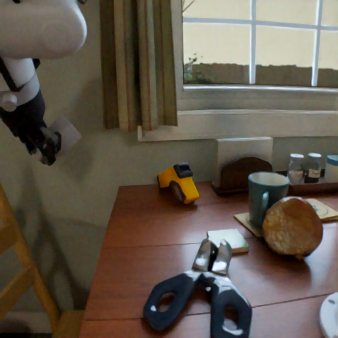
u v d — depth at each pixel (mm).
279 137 815
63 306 981
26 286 543
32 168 788
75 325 592
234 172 642
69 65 700
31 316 980
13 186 802
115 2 527
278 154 833
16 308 973
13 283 503
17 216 838
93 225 867
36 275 580
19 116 340
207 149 811
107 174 813
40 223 852
